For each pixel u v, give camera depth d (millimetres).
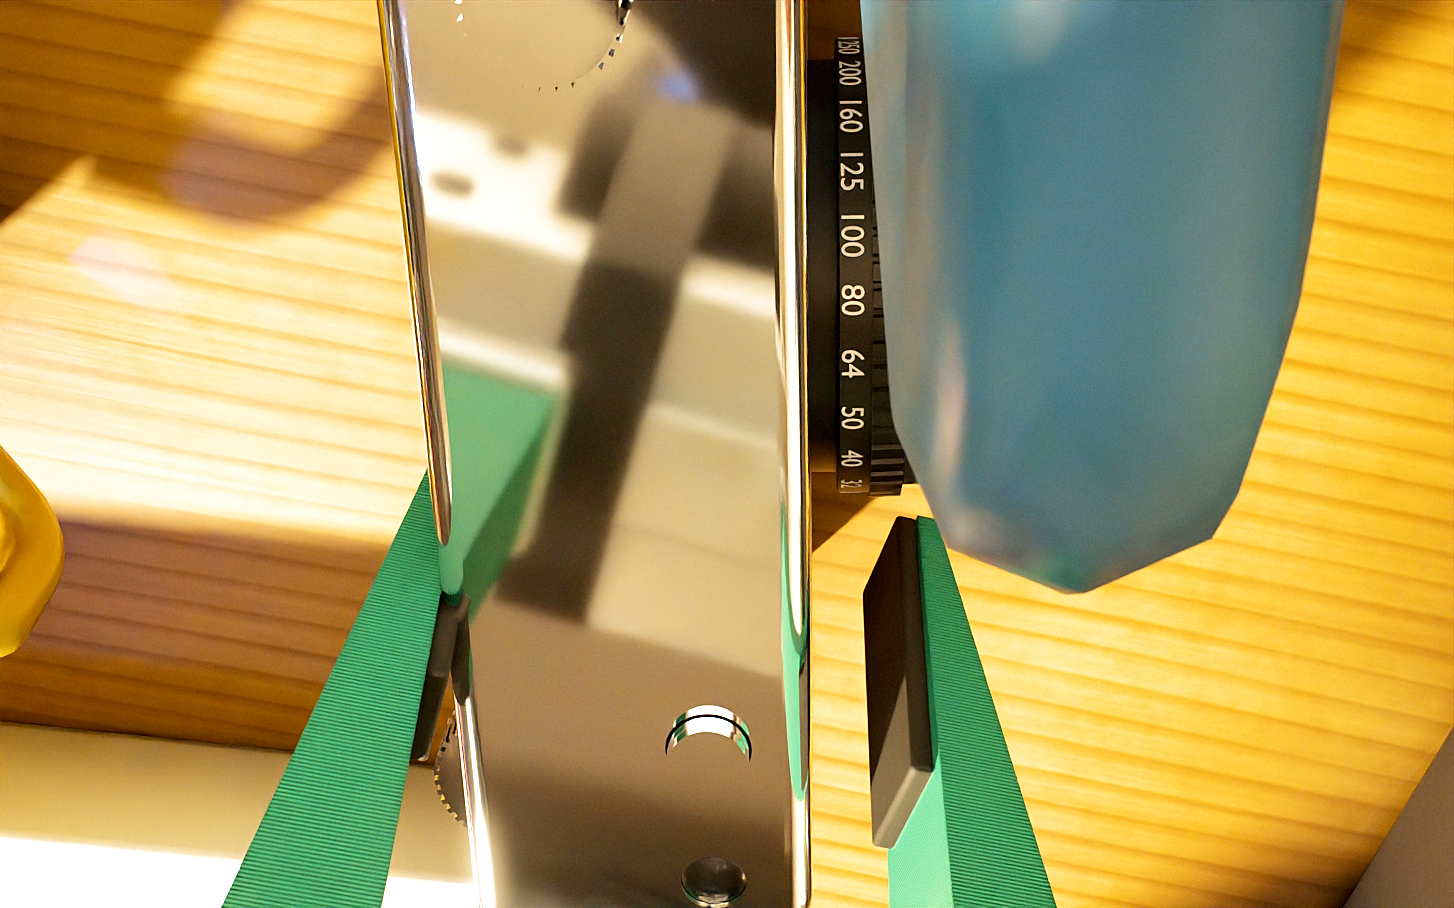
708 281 152
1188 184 55
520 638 168
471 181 149
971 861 160
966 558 240
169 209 223
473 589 165
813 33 211
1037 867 161
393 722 155
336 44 213
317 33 213
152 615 249
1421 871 240
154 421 236
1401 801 255
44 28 214
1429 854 239
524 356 155
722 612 166
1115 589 242
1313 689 247
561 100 145
